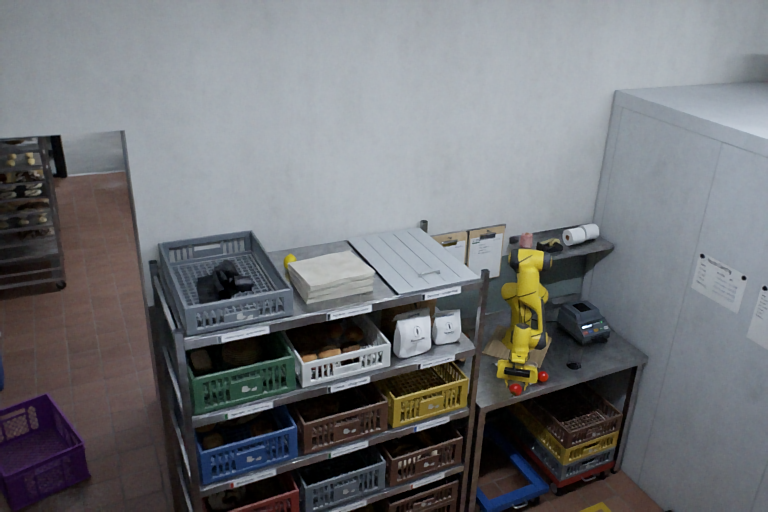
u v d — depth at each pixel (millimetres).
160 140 2769
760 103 3744
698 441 3676
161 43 2627
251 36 2776
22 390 4597
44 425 4258
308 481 3352
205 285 2821
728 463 3518
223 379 2642
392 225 3477
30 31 2410
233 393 2690
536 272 3359
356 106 3120
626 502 4040
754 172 3126
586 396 4477
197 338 2508
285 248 3237
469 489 3628
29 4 2377
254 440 2830
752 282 3225
